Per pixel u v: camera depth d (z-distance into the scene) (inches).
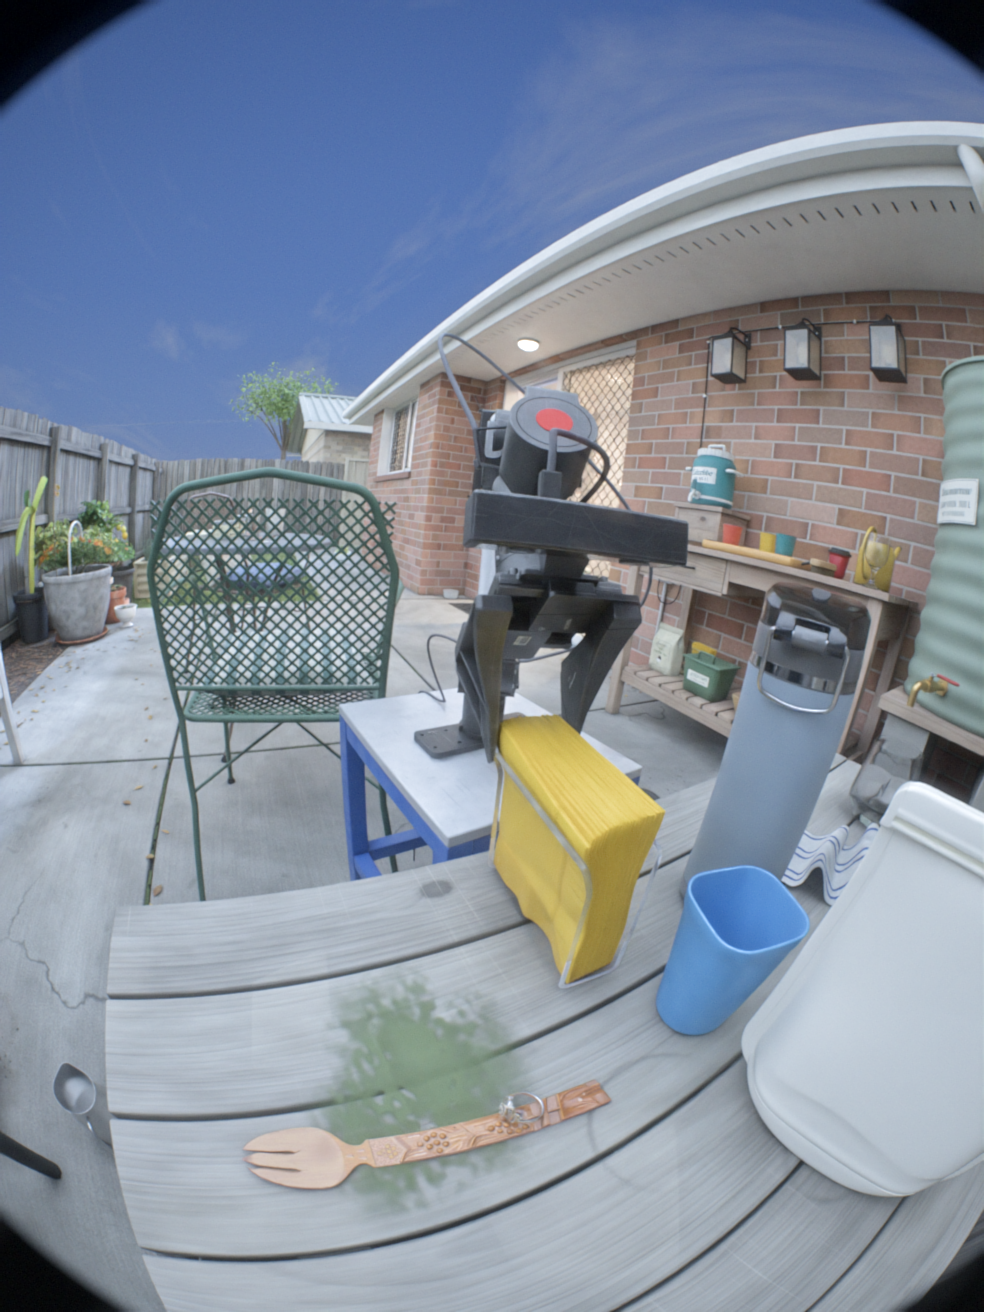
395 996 9.27
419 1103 6.60
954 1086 2.78
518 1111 6.62
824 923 6.45
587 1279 2.76
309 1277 2.08
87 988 19.16
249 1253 2.14
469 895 13.09
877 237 31.58
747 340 69.63
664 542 9.74
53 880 26.61
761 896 9.21
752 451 74.46
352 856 32.34
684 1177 4.88
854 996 5.26
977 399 25.41
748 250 49.25
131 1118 3.94
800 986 6.66
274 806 47.74
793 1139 4.85
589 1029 8.88
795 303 58.62
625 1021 9.10
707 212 44.47
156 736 55.53
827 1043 5.26
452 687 90.04
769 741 10.52
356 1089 6.62
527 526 9.03
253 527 58.94
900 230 27.31
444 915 12.17
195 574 25.08
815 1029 5.64
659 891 13.83
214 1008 7.48
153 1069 5.27
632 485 102.86
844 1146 3.87
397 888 12.92
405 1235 3.61
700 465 73.59
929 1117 2.81
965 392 27.08
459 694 33.98
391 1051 7.74
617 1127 6.30
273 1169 4.22
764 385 69.24
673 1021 8.57
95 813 37.35
